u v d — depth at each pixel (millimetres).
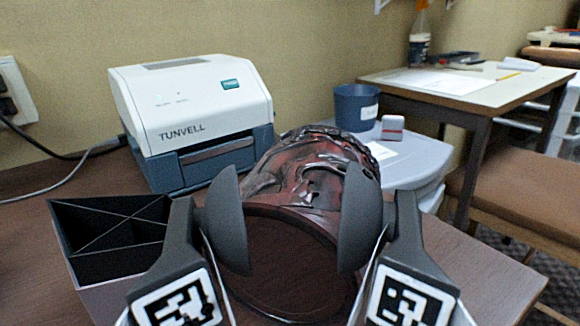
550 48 1538
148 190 460
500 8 1424
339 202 217
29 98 512
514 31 1596
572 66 1463
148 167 396
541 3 1681
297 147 268
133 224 250
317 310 229
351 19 915
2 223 399
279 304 242
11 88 491
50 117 567
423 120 1357
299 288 224
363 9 929
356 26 936
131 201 289
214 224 92
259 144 486
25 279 310
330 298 218
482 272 294
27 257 339
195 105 416
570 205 778
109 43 583
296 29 816
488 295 270
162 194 310
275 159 255
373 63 1038
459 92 776
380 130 844
